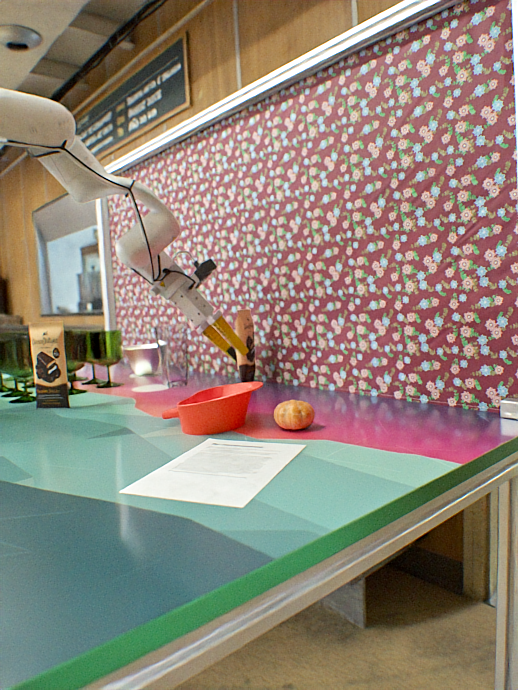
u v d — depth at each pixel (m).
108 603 0.338
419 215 0.866
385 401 0.927
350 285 0.997
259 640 1.358
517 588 0.745
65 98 3.393
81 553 0.410
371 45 0.901
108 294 1.813
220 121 1.257
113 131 2.869
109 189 0.965
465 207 0.802
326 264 1.039
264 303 1.200
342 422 0.793
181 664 0.345
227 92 2.106
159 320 1.591
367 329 0.977
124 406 1.008
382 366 0.959
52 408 1.023
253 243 1.208
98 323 3.329
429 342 0.877
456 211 0.814
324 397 0.994
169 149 1.449
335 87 0.973
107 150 2.949
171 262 1.076
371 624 1.399
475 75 0.765
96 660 0.293
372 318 0.965
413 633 1.349
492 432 0.690
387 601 1.501
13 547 0.424
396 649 1.290
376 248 0.941
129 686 0.324
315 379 1.097
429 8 0.784
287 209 1.109
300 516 0.461
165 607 0.331
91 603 0.338
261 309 1.210
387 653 1.278
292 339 1.139
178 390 1.161
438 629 1.358
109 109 2.881
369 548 0.490
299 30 1.774
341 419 0.812
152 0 2.128
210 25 2.146
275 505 0.488
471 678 1.171
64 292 4.478
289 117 1.075
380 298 0.946
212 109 1.229
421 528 0.539
